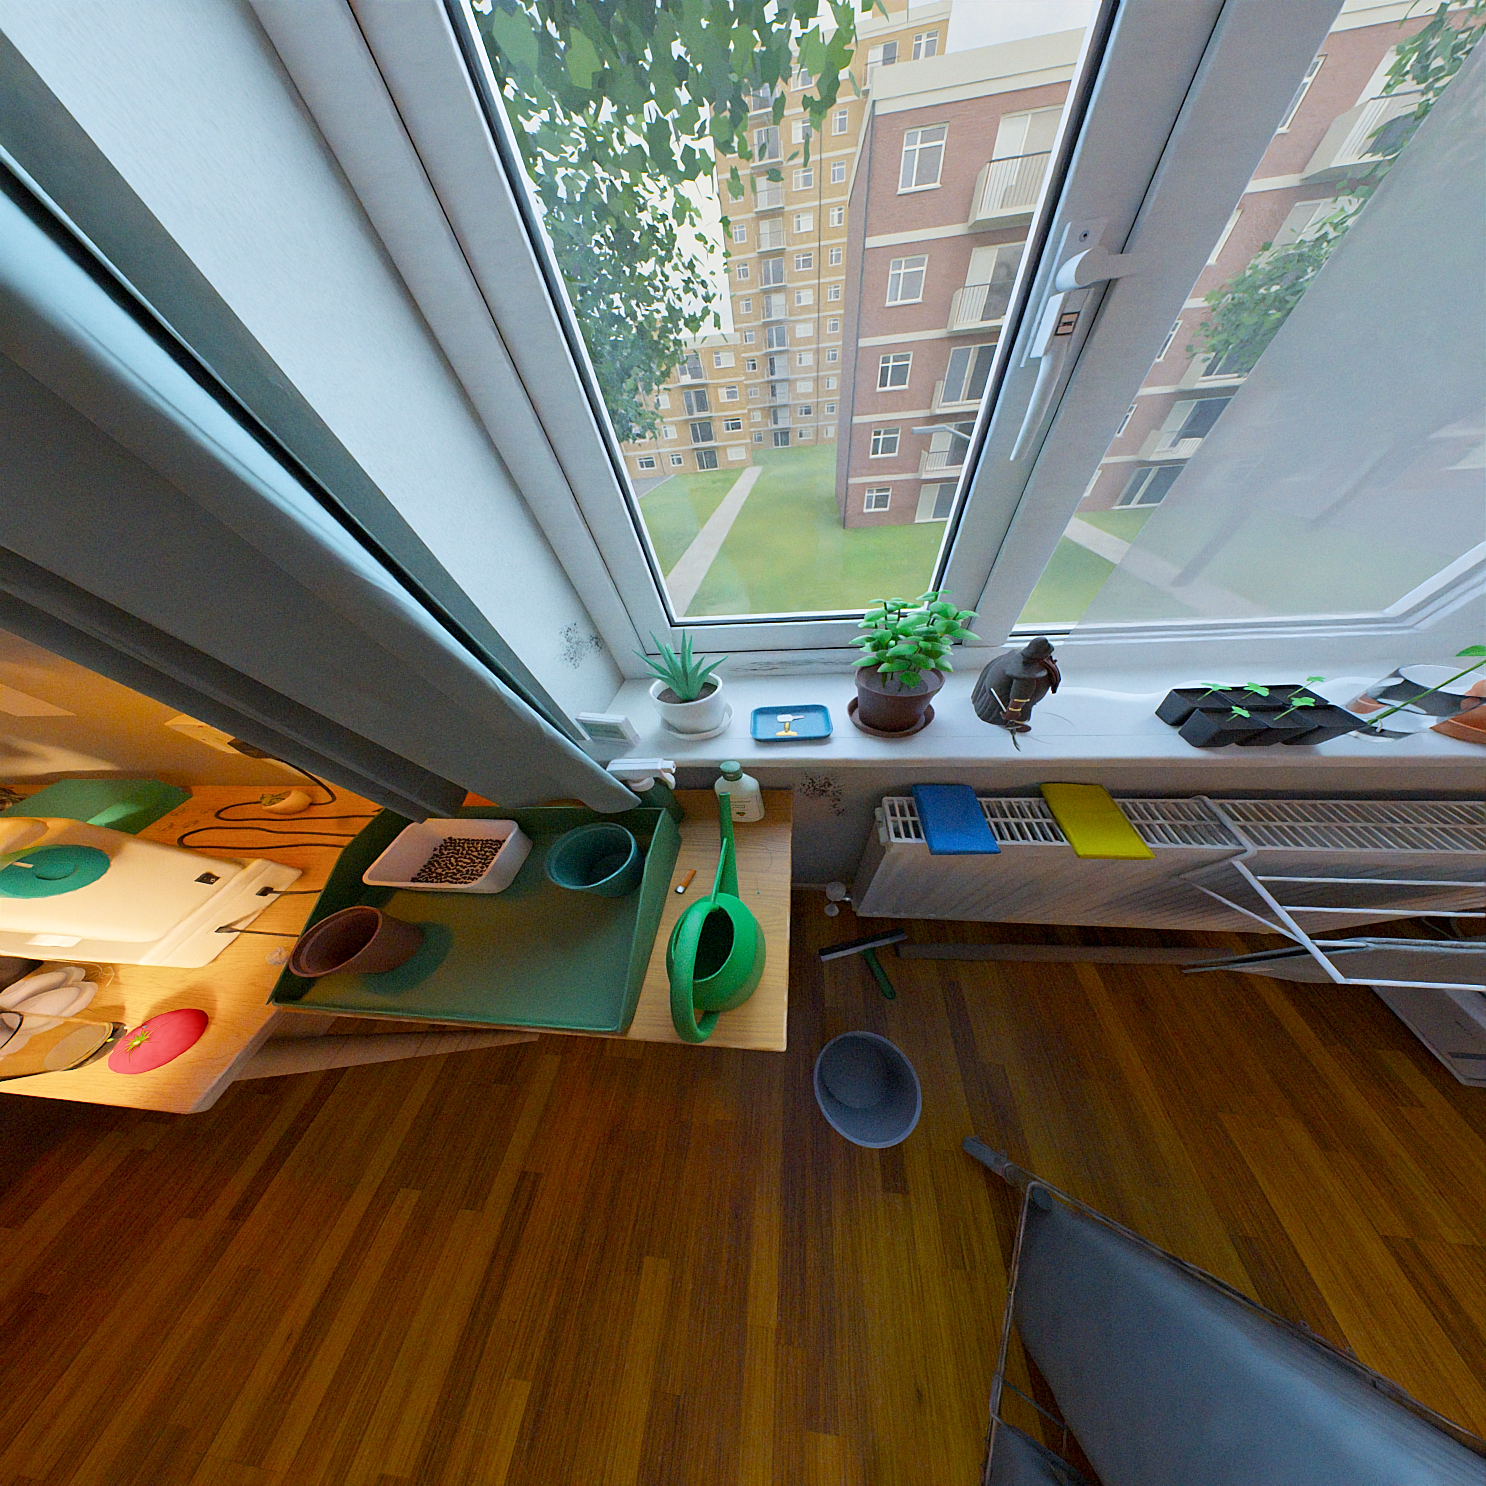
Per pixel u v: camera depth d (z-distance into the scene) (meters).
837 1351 0.649
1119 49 0.247
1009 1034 0.938
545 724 0.353
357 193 0.299
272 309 0.253
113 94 0.195
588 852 0.566
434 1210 0.802
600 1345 0.671
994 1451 0.519
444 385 0.373
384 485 0.319
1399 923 1.046
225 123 0.233
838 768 0.636
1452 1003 0.791
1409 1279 0.655
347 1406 0.647
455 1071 0.971
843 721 0.592
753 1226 0.753
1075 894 0.769
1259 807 0.581
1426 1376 0.594
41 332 0.137
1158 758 0.492
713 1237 0.747
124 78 0.198
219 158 0.230
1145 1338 0.410
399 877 0.576
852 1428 0.600
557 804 0.696
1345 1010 0.921
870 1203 0.762
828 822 0.819
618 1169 0.824
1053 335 0.327
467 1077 0.960
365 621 0.246
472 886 0.513
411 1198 0.817
